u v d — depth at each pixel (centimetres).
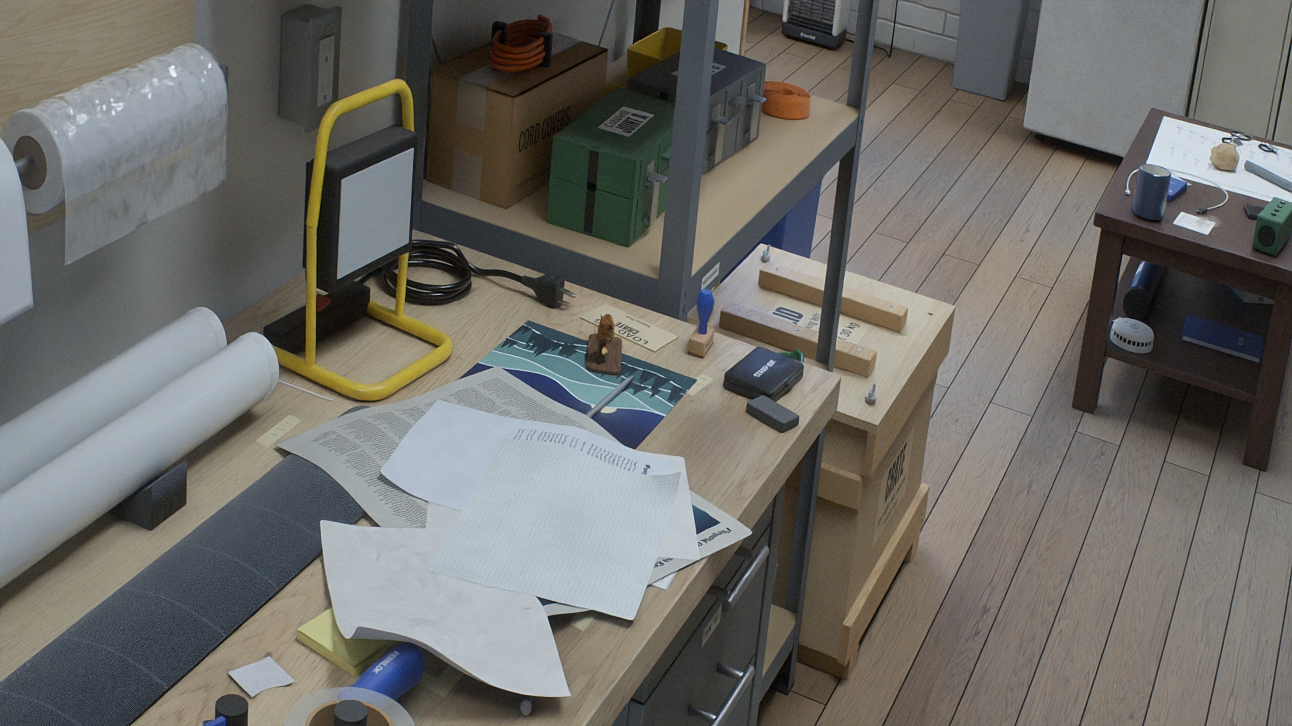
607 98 280.6
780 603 368.8
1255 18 646.8
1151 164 477.9
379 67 260.3
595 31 331.3
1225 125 659.0
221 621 175.6
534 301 249.0
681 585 194.0
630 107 278.5
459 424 216.4
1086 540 431.3
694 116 247.4
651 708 208.7
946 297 543.5
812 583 364.9
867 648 379.9
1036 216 613.0
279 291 240.6
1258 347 497.1
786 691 361.7
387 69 262.5
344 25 249.1
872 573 379.8
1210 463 474.7
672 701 216.0
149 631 171.5
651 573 194.9
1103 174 659.6
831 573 362.7
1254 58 649.9
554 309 247.7
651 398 229.2
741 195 287.1
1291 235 480.6
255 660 172.7
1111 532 436.2
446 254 252.4
